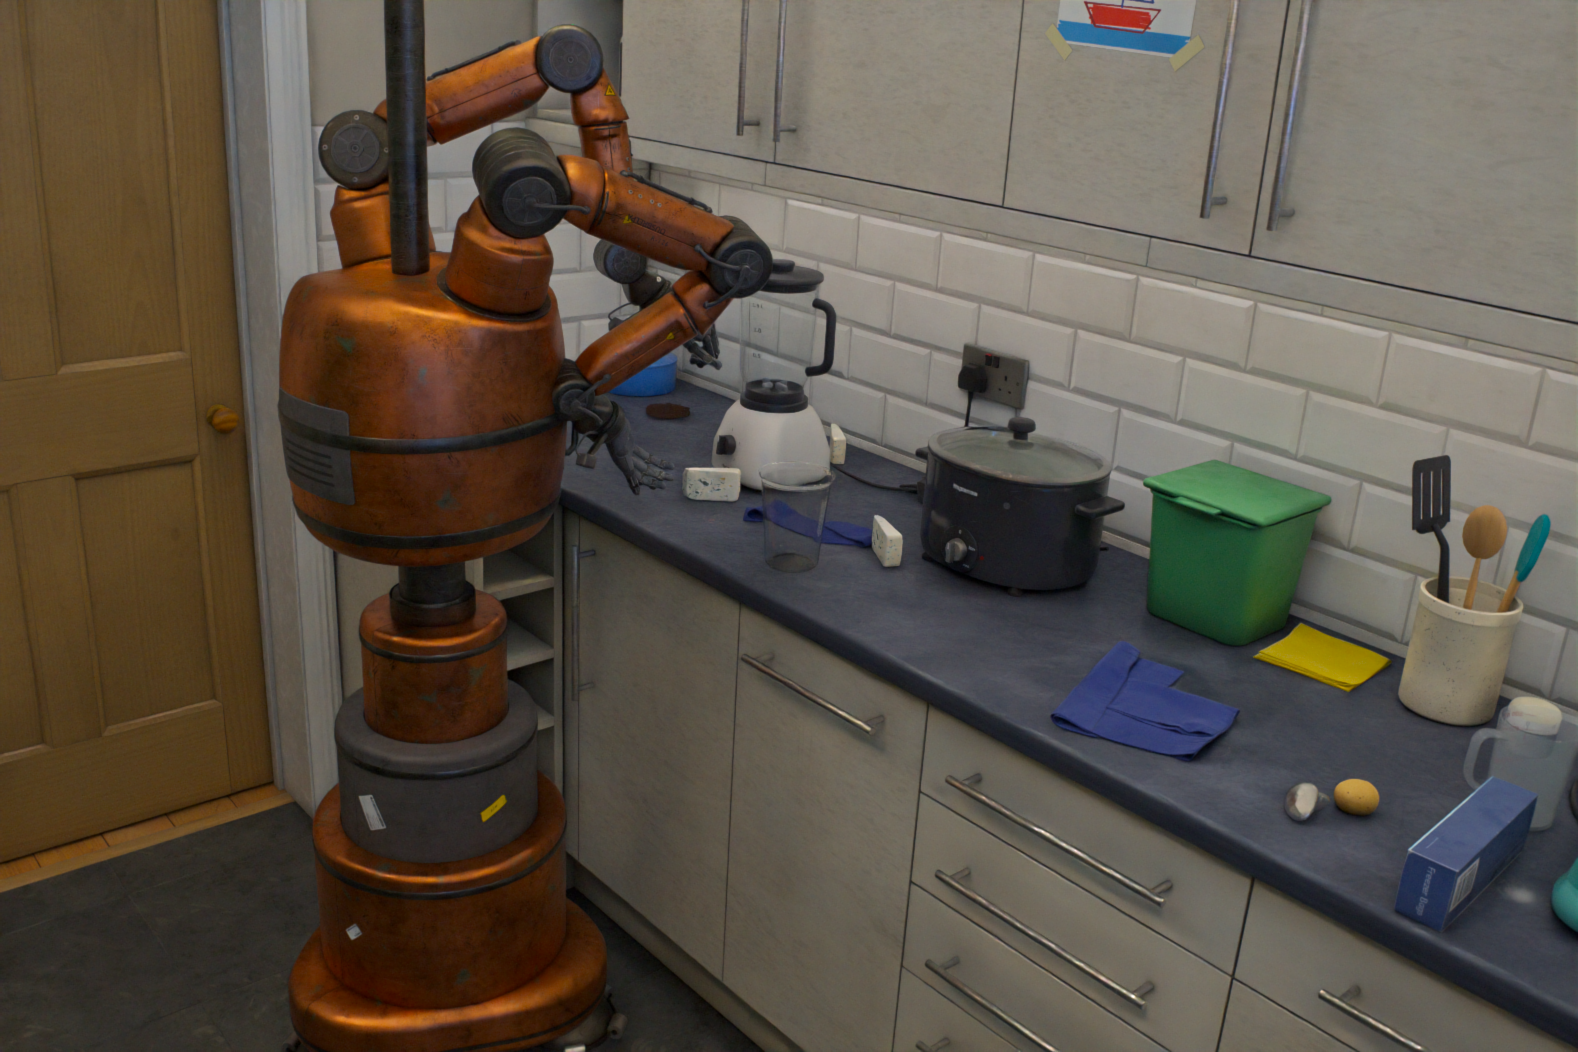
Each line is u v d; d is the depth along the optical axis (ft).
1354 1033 4.912
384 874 6.868
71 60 8.261
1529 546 5.877
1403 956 4.648
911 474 8.735
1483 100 4.878
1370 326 6.443
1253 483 6.738
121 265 8.801
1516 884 4.861
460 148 9.325
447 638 6.773
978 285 8.173
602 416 6.713
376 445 6.066
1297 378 6.759
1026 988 6.129
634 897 8.558
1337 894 4.794
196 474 9.497
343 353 5.995
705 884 7.927
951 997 6.516
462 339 6.059
